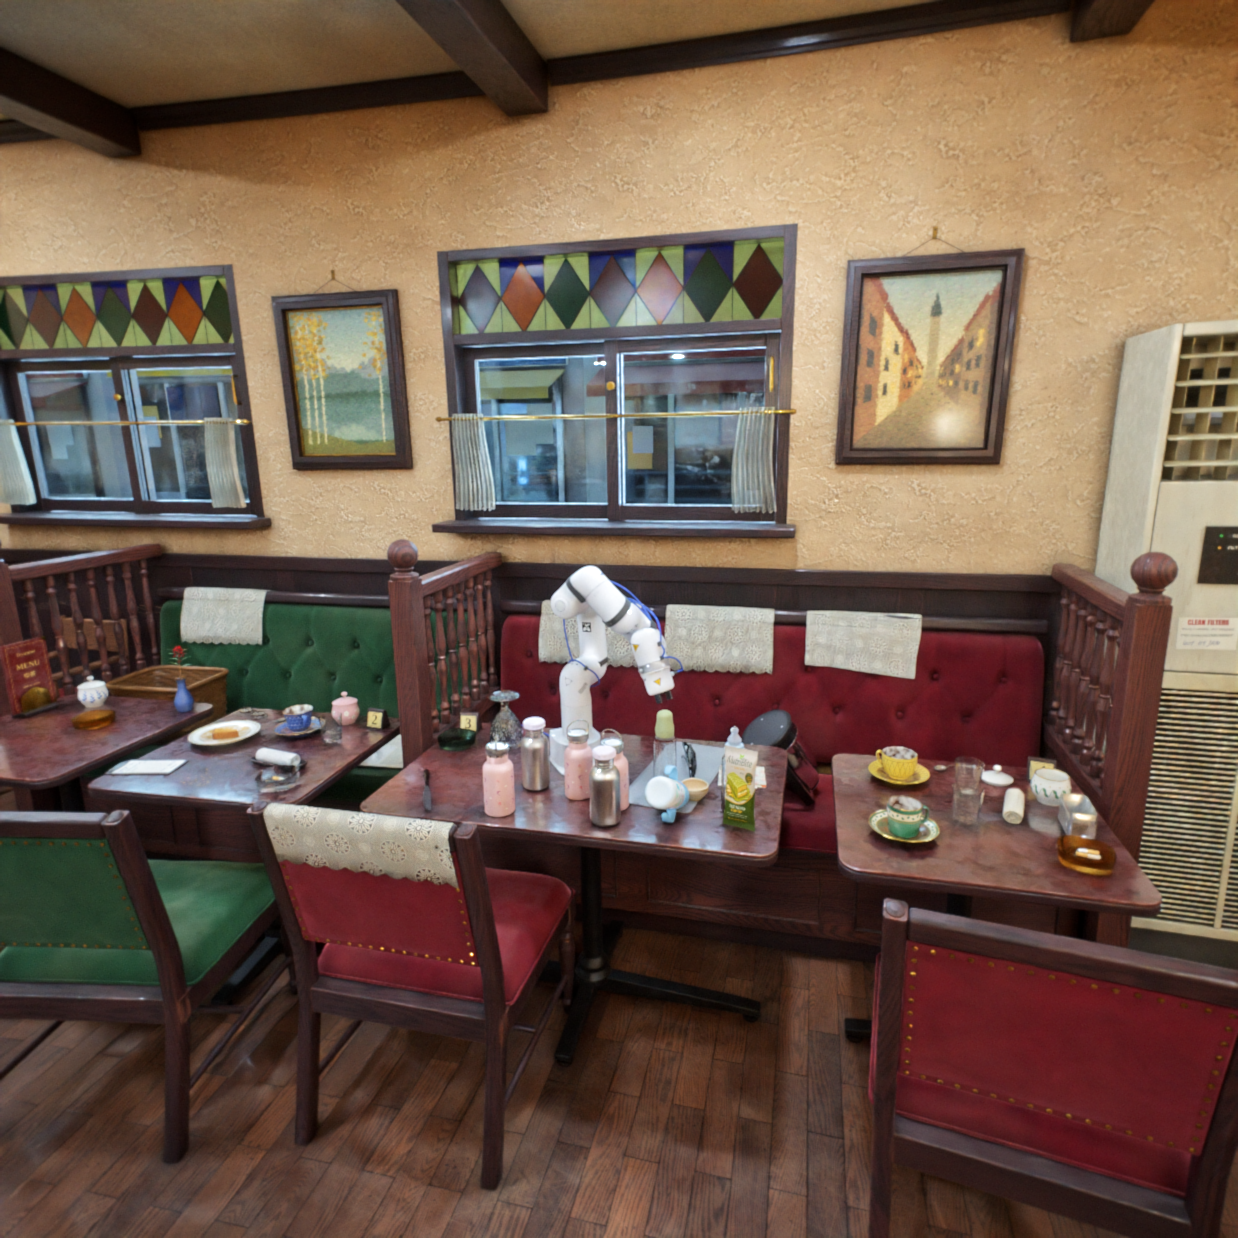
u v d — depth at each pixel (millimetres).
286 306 2807
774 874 2256
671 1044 1989
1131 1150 1275
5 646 2502
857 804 1860
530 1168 1671
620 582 2764
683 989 2101
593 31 2270
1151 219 2183
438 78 2519
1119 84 2139
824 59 2284
